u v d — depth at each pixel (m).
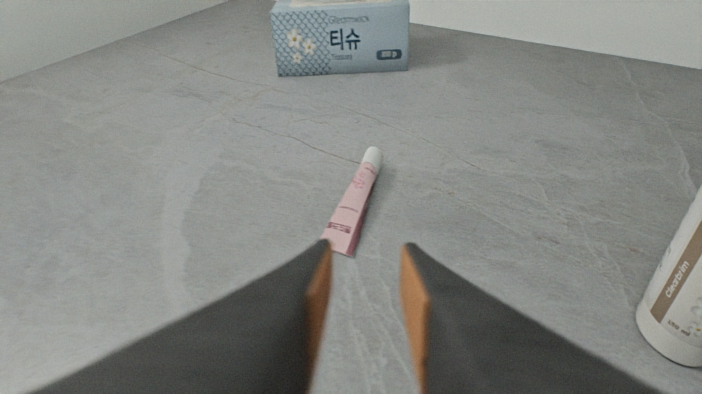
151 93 0.593
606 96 0.496
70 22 0.827
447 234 0.326
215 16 0.923
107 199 0.392
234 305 0.058
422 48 0.671
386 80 0.576
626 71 0.550
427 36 0.718
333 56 0.589
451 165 0.401
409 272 0.087
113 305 0.290
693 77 0.522
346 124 0.481
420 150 0.426
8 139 0.505
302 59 0.594
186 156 0.446
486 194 0.362
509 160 0.402
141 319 0.279
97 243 0.343
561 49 0.628
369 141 0.447
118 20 0.910
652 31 0.613
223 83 0.605
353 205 0.342
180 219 0.362
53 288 0.307
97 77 0.659
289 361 0.050
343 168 0.409
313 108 0.520
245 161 0.431
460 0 0.782
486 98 0.512
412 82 0.565
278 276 0.073
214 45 0.754
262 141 0.462
